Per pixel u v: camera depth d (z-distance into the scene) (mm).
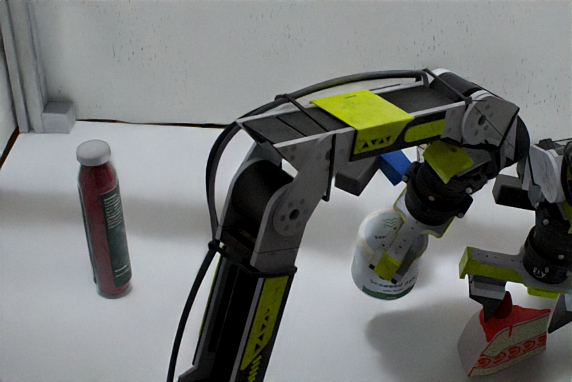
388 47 2021
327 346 1760
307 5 2004
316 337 1773
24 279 1889
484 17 1962
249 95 2107
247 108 2122
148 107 2147
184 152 2099
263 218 1320
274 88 2089
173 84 2121
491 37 1978
